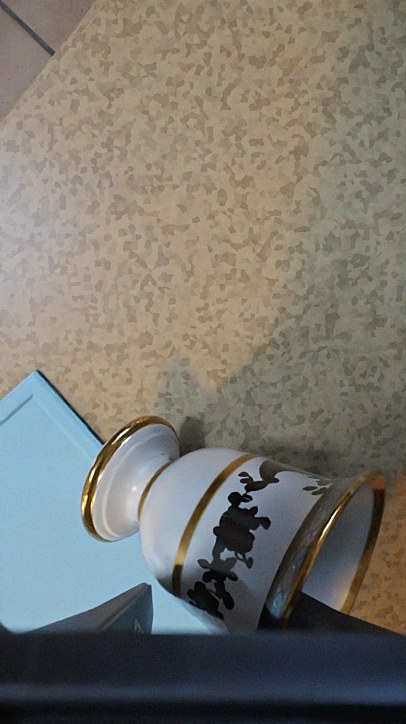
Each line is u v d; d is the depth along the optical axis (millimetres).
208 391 173
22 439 176
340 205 165
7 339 175
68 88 166
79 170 168
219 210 167
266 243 167
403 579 175
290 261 168
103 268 171
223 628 118
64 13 1029
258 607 108
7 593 181
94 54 165
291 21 161
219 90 164
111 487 144
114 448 145
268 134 164
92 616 94
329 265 167
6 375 176
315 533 105
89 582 179
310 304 168
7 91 1048
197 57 163
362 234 166
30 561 180
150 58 164
